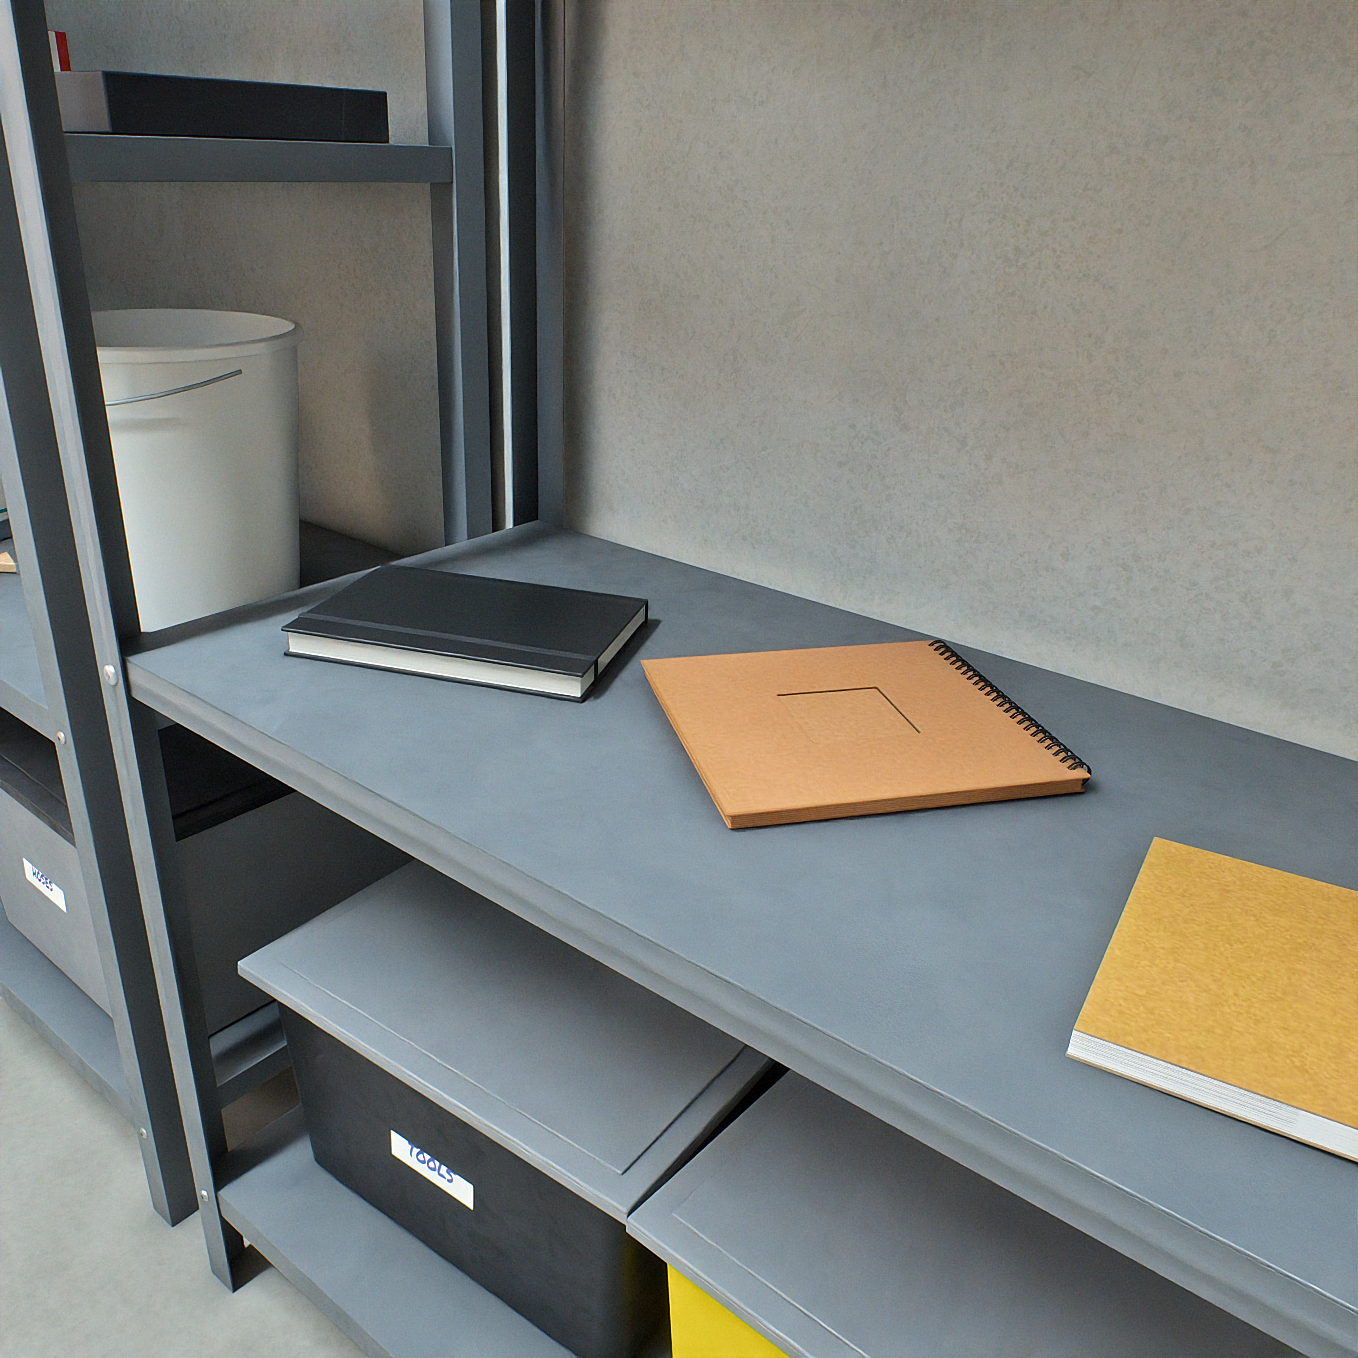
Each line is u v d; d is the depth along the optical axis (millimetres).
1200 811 661
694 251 957
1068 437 811
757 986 507
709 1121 810
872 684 773
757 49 867
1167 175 721
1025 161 772
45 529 832
